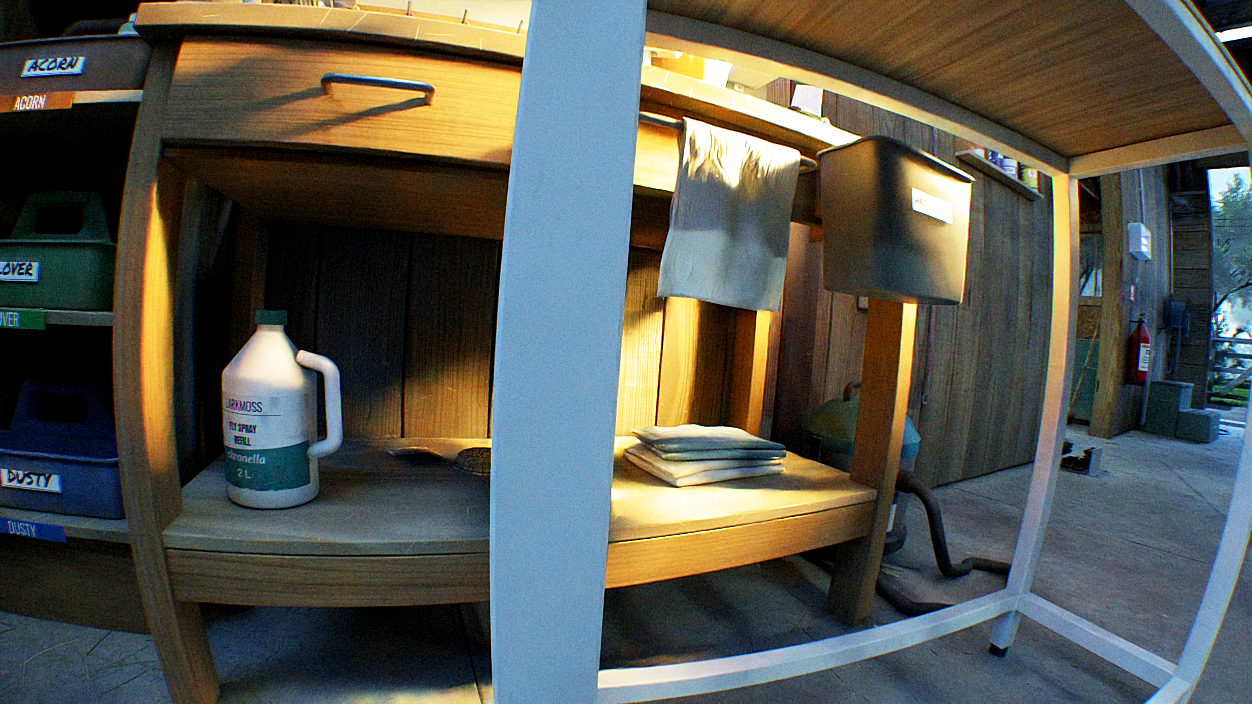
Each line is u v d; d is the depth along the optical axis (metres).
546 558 0.142
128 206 0.386
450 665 0.702
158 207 0.412
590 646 0.147
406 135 0.490
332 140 0.459
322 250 0.920
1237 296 15.669
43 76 0.434
